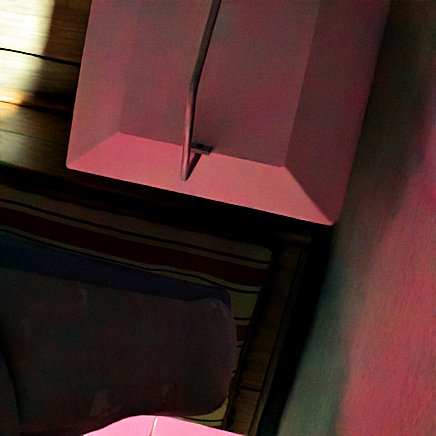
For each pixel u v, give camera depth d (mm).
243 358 834
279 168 455
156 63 435
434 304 368
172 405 64
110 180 906
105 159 489
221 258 773
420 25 585
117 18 452
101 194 812
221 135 445
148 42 432
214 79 435
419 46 571
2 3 1209
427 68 522
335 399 571
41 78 1243
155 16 427
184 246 776
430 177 443
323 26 429
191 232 779
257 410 876
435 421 315
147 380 58
